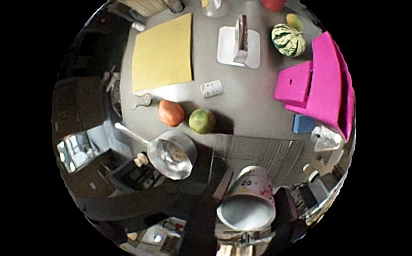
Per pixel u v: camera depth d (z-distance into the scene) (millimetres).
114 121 591
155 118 354
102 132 2216
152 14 222
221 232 658
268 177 66
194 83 288
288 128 256
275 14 138
